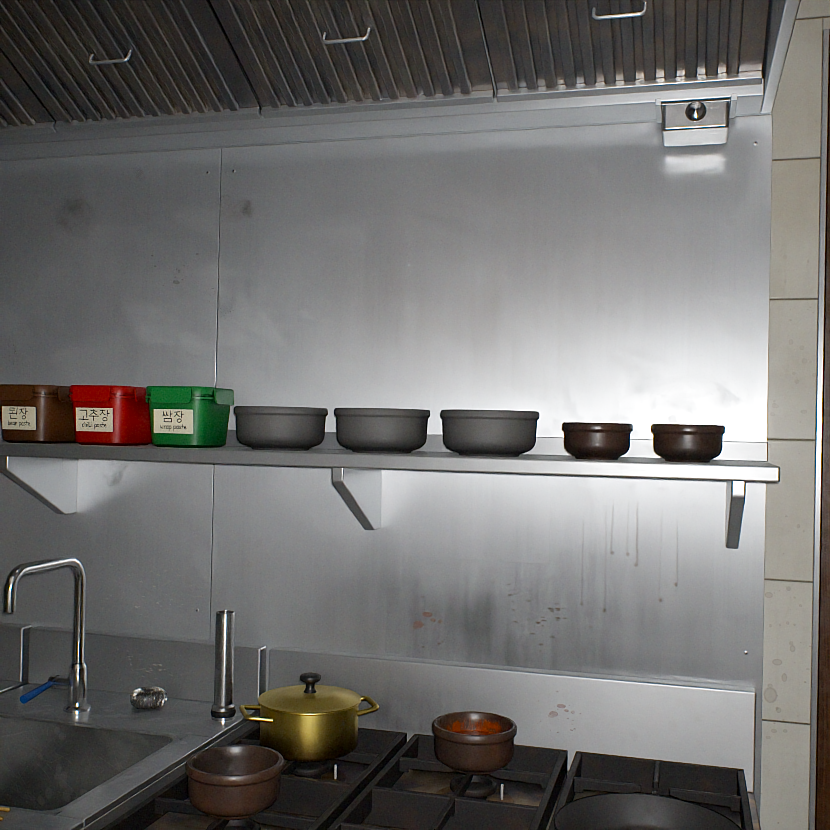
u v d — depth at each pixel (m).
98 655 2.091
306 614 2.004
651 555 1.823
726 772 1.688
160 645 2.052
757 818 1.623
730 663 1.783
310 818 1.436
